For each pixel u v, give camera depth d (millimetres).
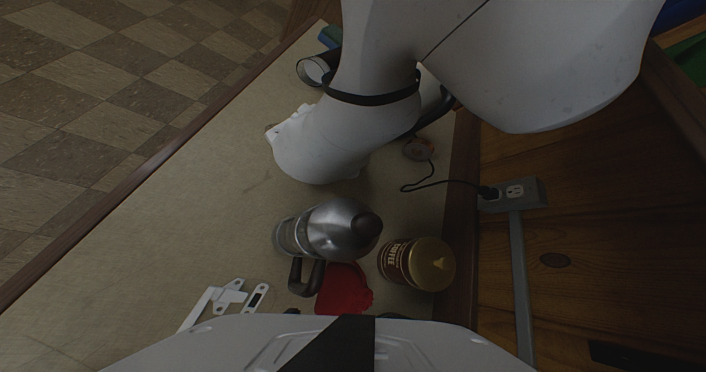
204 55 1301
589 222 347
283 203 364
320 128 276
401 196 509
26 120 844
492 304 384
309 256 248
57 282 221
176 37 1252
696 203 276
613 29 127
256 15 1611
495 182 521
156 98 1095
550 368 291
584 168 392
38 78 901
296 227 241
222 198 321
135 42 1134
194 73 1234
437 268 367
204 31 1354
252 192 345
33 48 925
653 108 363
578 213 364
